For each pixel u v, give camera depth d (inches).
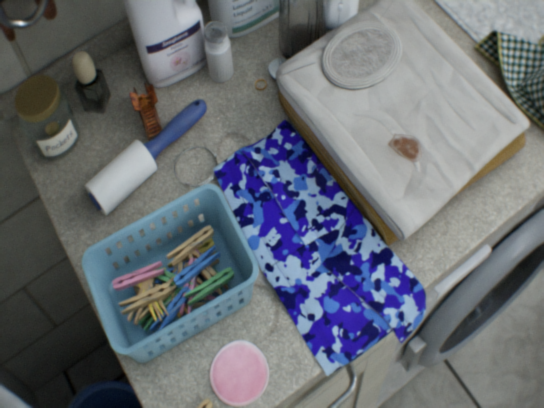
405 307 34.27
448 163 35.11
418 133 36.04
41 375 68.22
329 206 36.91
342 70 37.88
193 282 34.10
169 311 33.57
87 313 65.43
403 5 40.04
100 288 33.57
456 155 35.30
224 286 34.20
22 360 63.81
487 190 37.13
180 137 40.08
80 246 37.13
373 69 37.82
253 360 33.36
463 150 35.43
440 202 34.20
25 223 50.39
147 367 33.71
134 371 33.65
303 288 34.63
